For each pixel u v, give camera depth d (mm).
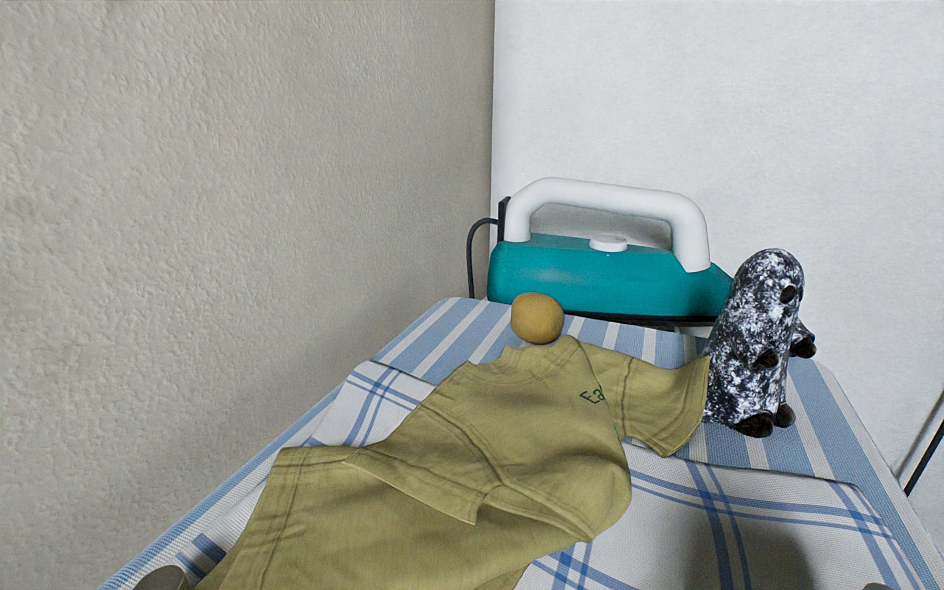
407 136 459
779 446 292
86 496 238
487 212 700
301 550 208
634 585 205
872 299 553
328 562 200
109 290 231
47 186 201
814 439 299
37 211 199
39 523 220
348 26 356
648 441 292
